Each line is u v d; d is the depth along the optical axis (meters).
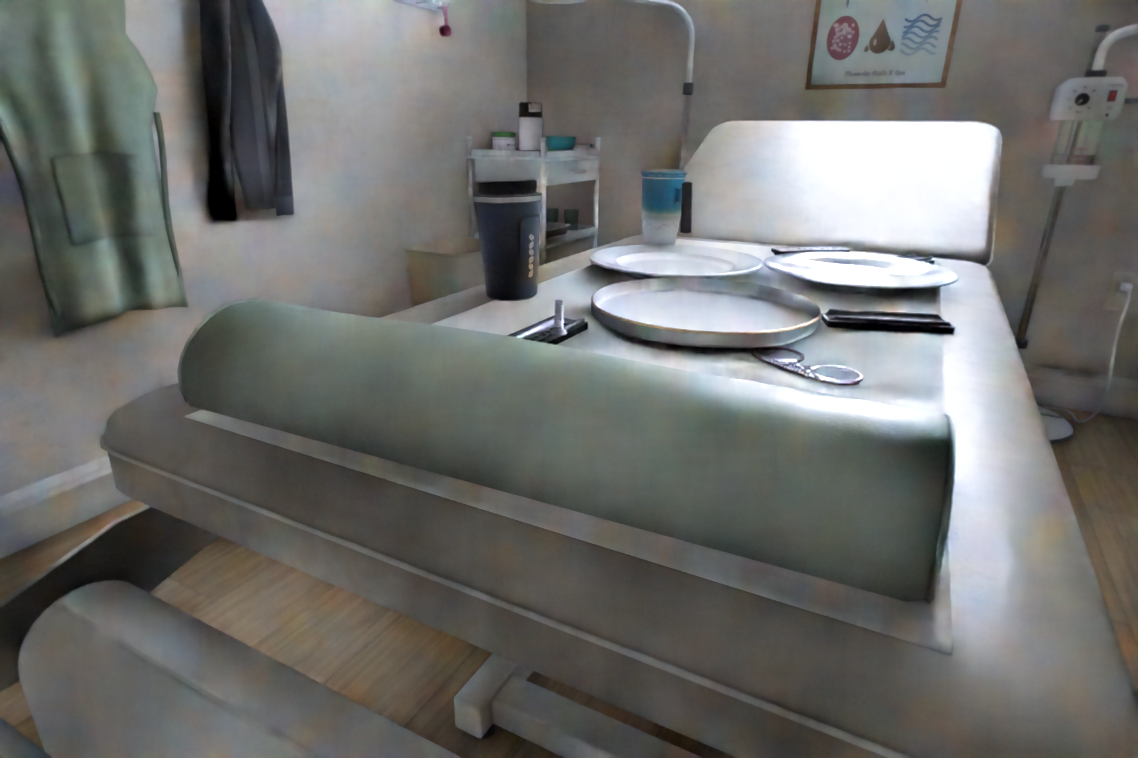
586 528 0.382
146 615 0.458
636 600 0.330
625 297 0.882
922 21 2.211
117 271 1.538
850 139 1.653
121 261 1.540
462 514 0.396
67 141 1.378
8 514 1.454
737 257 1.085
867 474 0.333
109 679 0.417
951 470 0.326
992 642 0.300
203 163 1.719
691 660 0.311
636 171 2.836
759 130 1.786
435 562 0.377
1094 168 1.805
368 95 2.165
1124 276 2.163
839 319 0.780
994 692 0.275
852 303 0.895
